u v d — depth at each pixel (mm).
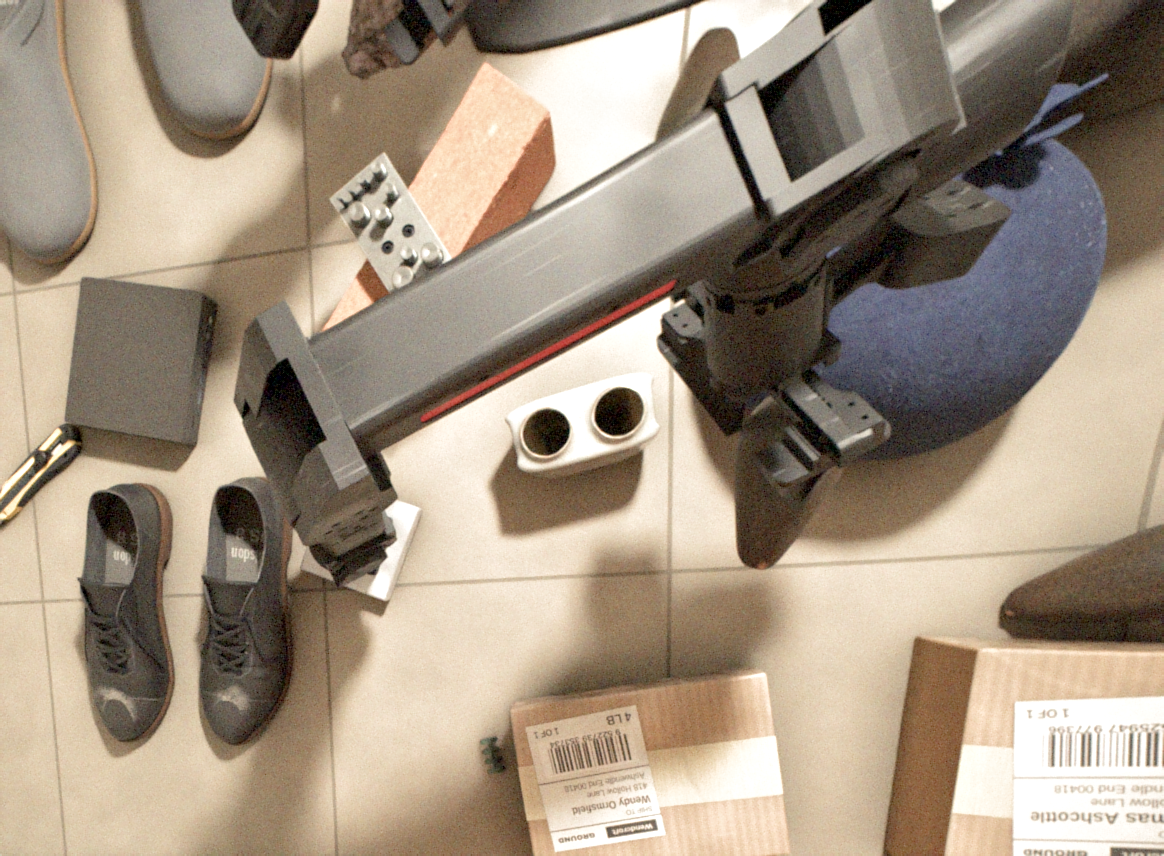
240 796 982
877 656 796
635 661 851
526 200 797
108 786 1024
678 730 793
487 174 731
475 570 878
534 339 415
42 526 997
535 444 834
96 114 912
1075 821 655
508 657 881
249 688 917
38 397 975
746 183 395
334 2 838
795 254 434
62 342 959
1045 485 748
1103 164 721
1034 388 742
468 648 891
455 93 820
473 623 886
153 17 827
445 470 871
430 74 824
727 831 794
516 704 854
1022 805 661
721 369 544
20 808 1060
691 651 836
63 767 1036
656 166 400
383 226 734
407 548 882
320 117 855
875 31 381
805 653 811
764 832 786
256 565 914
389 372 424
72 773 1034
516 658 880
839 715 811
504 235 412
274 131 868
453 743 909
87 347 912
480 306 416
